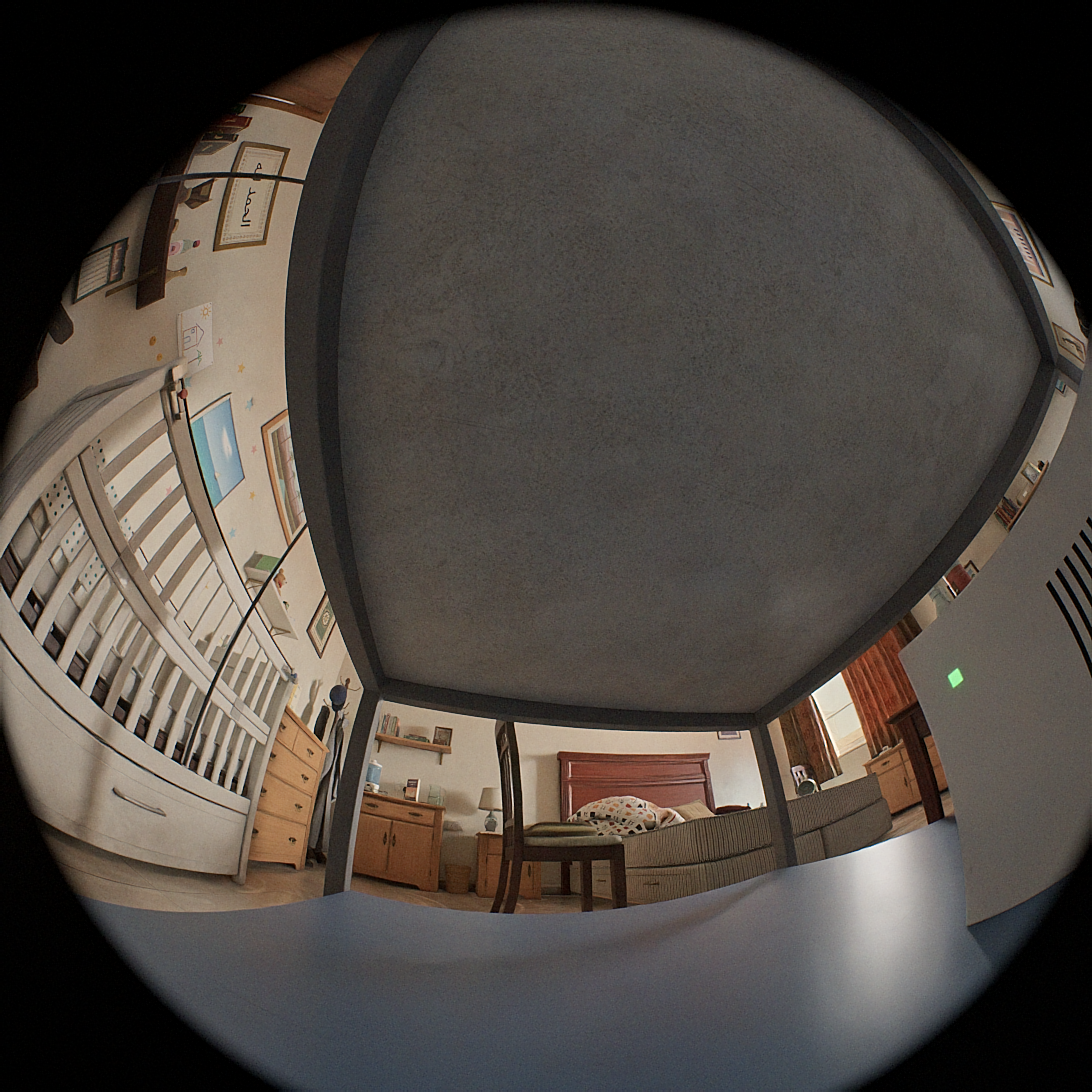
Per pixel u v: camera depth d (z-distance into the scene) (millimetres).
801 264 204
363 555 481
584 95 88
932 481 369
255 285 774
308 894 823
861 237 154
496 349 294
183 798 424
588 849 1224
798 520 446
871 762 2474
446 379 312
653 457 385
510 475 400
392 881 1998
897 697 2579
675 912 438
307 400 267
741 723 930
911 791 1883
